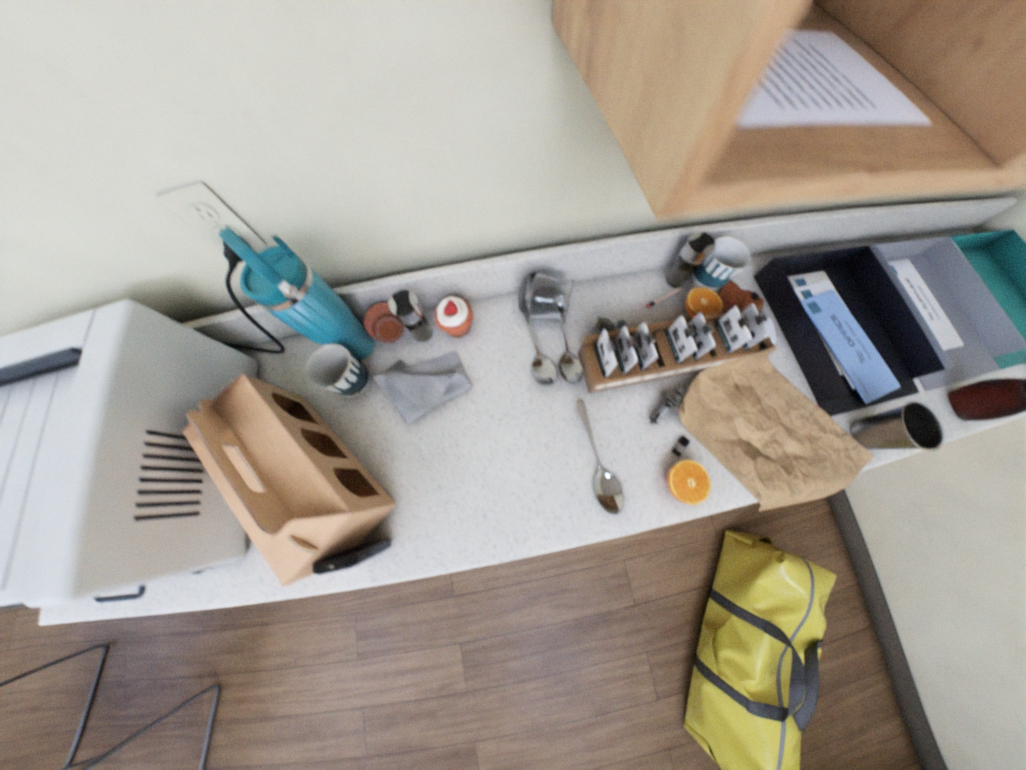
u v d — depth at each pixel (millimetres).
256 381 451
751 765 775
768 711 819
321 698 1107
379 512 459
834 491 504
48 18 182
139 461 347
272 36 233
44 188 279
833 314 583
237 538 467
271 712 1087
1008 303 600
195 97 257
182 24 207
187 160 306
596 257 571
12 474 322
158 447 374
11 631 1166
